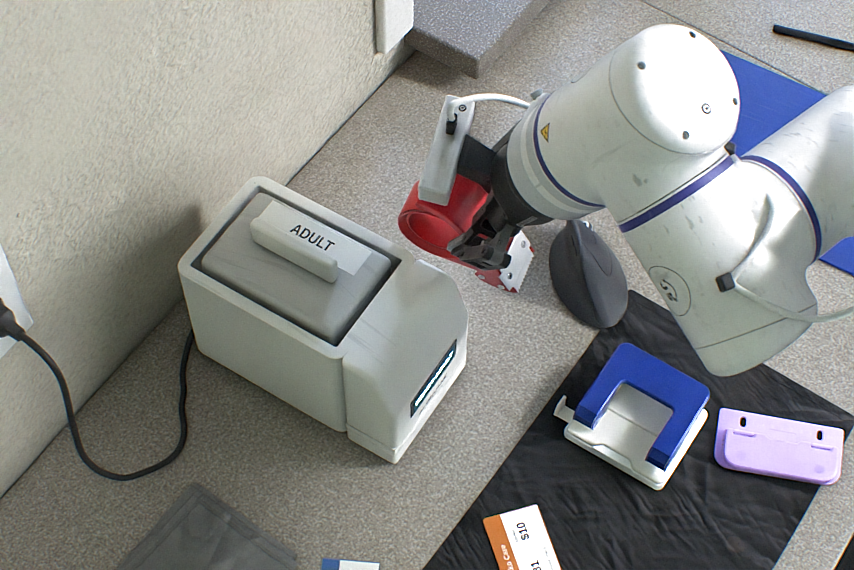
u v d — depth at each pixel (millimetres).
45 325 1192
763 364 1356
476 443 1305
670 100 928
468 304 1393
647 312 1390
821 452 1285
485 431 1313
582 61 1583
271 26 1279
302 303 1207
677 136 925
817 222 994
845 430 1313
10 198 1053
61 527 1245
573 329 1378
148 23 1100
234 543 1238
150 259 1302
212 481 1277
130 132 1161
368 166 1490
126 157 1175
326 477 1283
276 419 1316
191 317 1293
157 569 1220
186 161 1270
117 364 1347
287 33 1313
